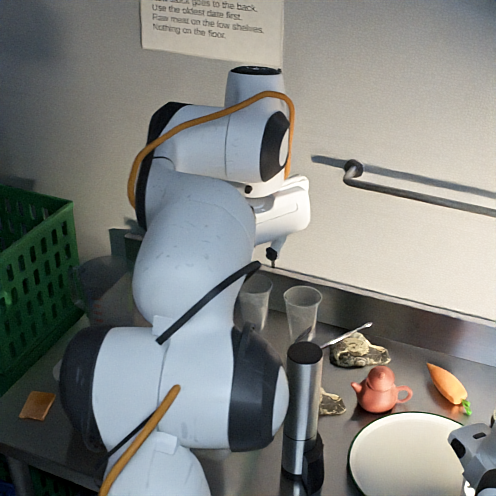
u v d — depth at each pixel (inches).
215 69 59.29
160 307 27.33
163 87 61.91
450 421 55.93
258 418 26.51
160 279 27.00
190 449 53.77
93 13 60.67
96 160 68.53
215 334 27.51
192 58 59.53
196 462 27.05
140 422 26.76
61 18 62.05
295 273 65.94
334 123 57.91
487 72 51.41
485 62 51.10
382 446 54.10
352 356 61.93
